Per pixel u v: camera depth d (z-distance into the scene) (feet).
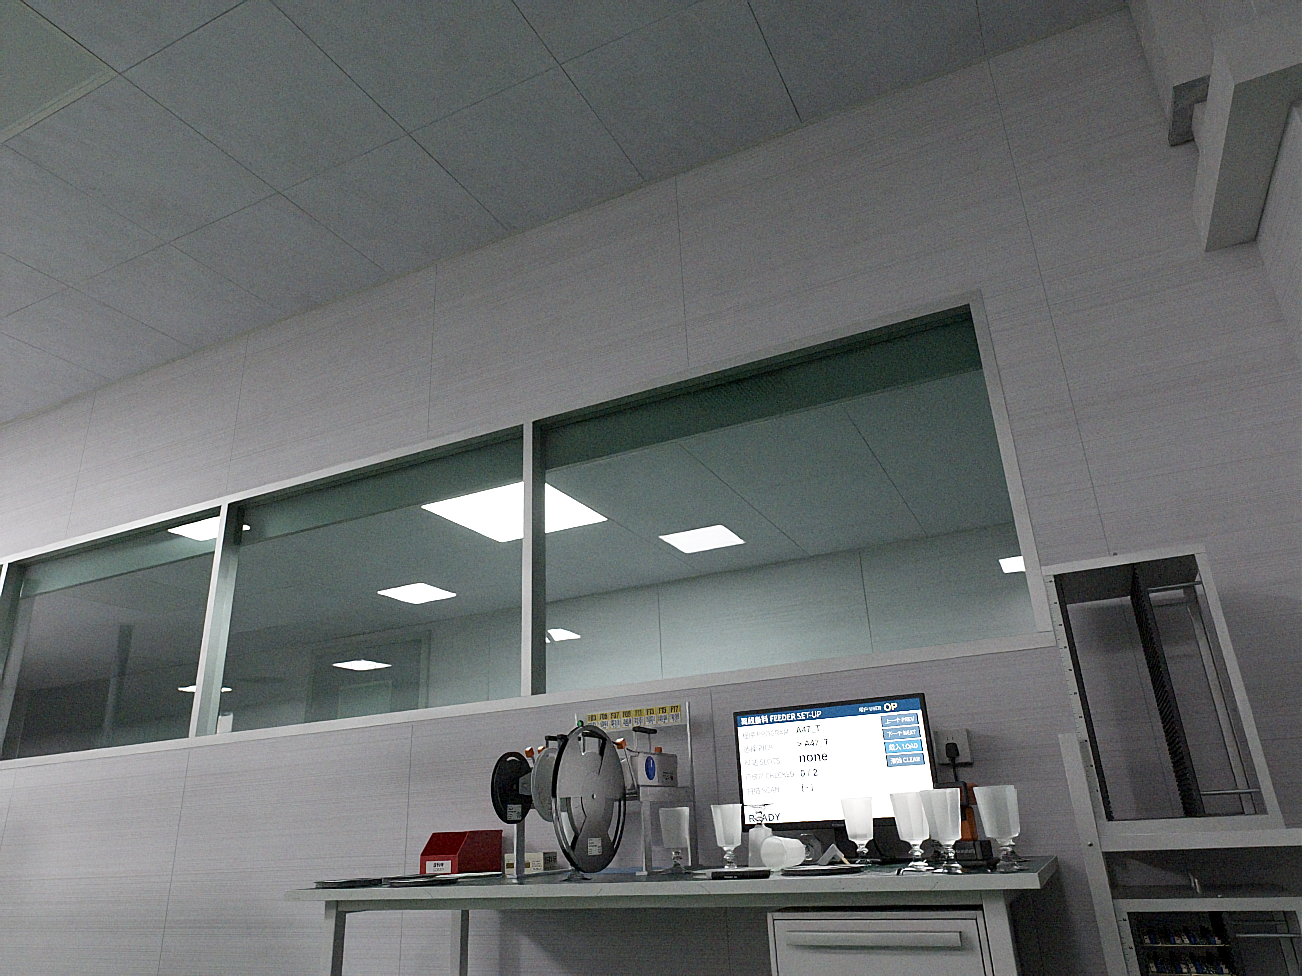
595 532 13.349
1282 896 5.338
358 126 10.103
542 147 10.546
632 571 15.444
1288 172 6.645
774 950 5.752
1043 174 8.894
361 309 12.998
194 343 14.248
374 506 12.074
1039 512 7.896
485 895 6.522
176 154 10.378
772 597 15.197
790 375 9.838
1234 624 6.981
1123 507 7.603
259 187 10.959
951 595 13.889
